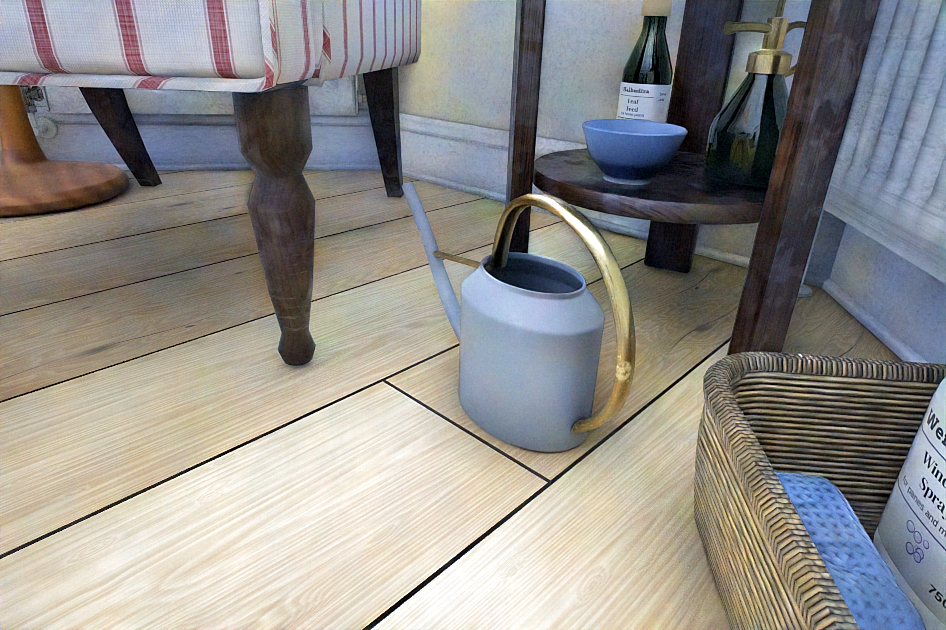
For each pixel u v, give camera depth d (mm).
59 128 1208
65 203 971
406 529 379
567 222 396
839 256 748
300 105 446
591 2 902
